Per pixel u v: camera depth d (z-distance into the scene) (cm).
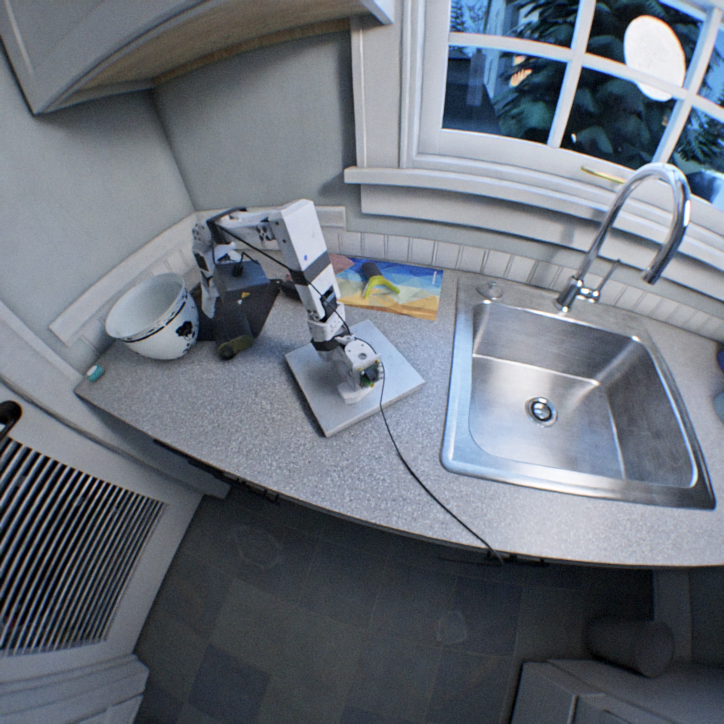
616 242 43.2
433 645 75.8
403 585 91.2
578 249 49.3
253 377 45.6
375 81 35.3
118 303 42.3
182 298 42.8
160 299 49.5
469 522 30.0
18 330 32.2
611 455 48.6
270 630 80.5
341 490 33.5
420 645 76.3
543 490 31.4
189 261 73.6
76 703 32.0
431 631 79.3
